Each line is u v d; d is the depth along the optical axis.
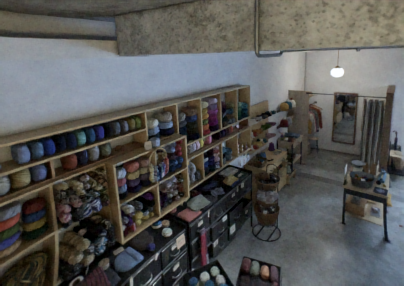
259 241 3.696
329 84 6.686
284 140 5.632
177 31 1.592
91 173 2.082
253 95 4.617
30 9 1.599
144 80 2.591
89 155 2.067
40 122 1.867
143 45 1.792
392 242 3.745
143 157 2.418
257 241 3.697
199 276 2.749
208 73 3.458
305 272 3.214
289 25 1.198
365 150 5.417
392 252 3.596
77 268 1.909
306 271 3.226
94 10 1.692
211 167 3.403
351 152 6.678
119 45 1.943
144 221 2.443
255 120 4.299
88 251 1.959
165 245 2.449
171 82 2.901
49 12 1.713
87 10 1.684
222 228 3.247
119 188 2.153
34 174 1.741
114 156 2.201
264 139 4.711
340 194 4.845
